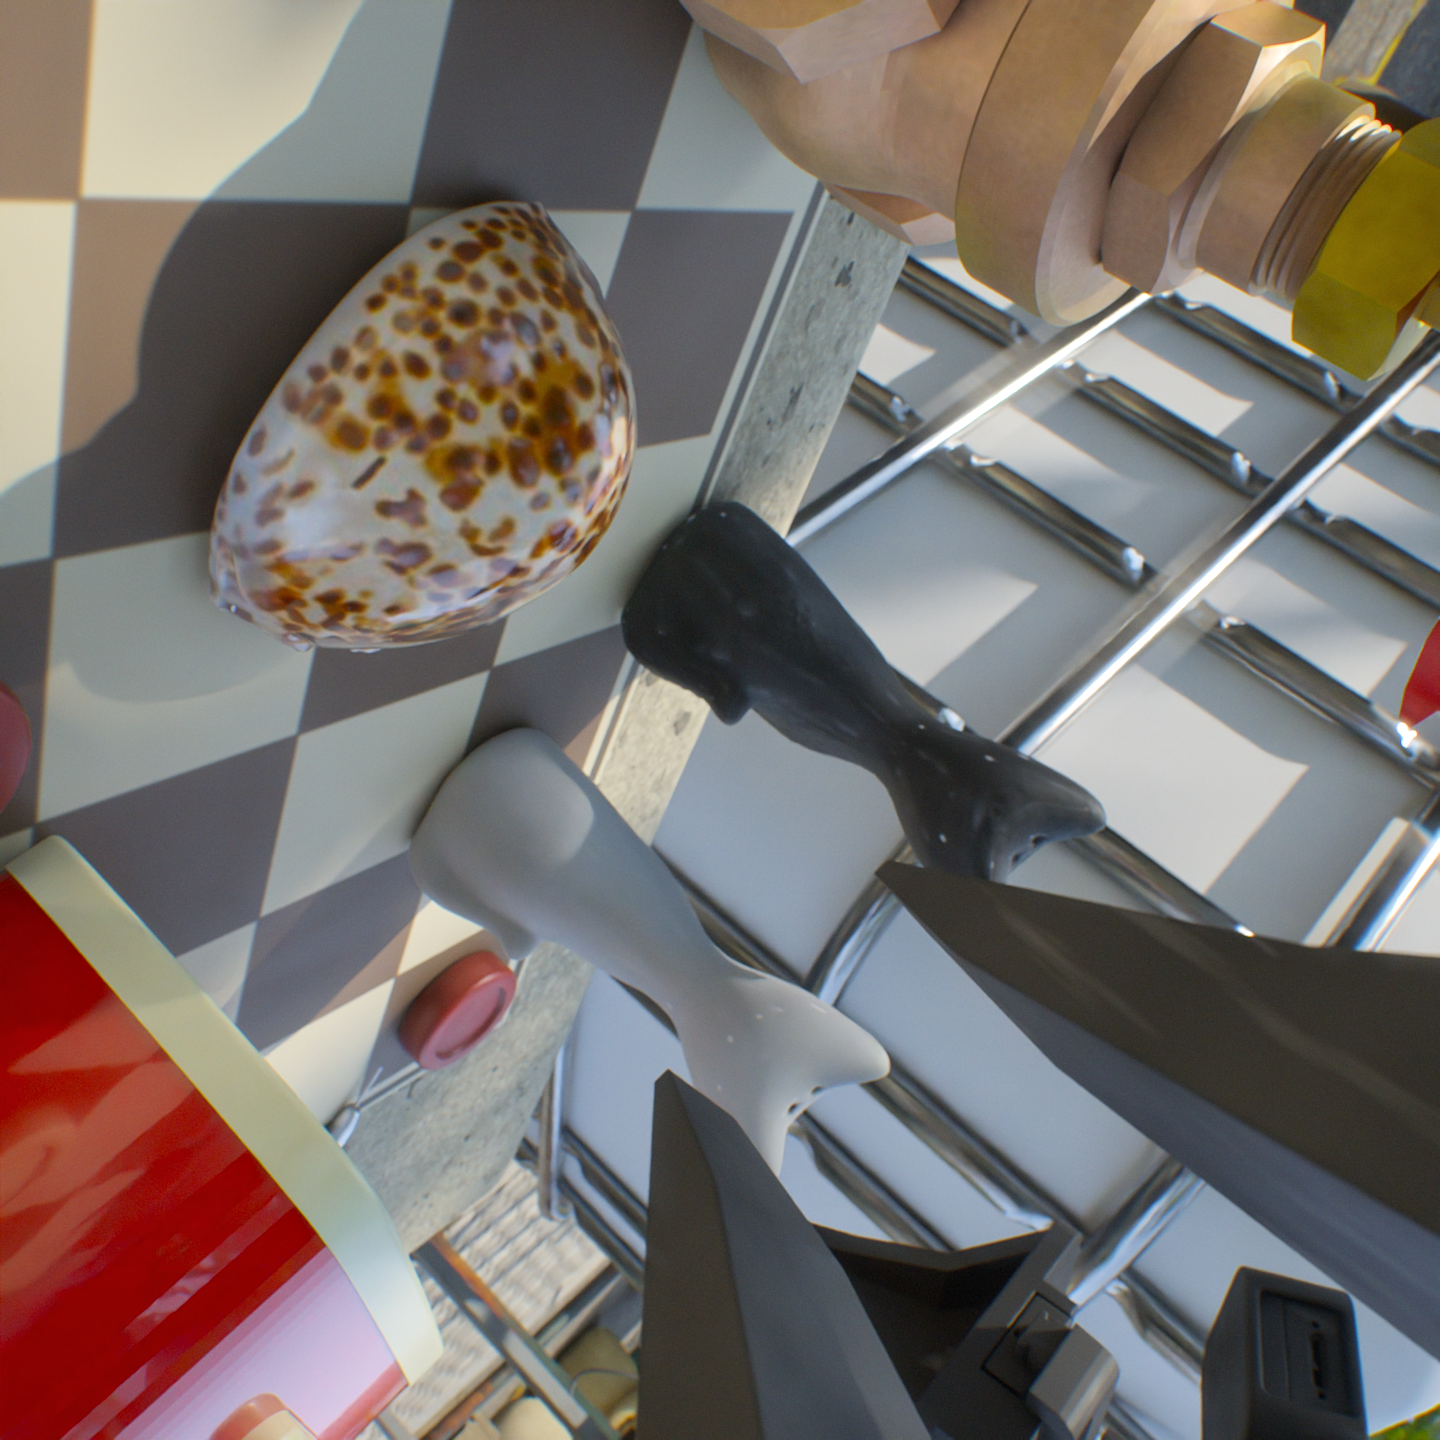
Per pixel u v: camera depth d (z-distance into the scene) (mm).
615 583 301
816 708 297
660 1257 86
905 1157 873
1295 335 181
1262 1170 70
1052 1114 750
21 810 204
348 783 268
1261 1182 74
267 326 183
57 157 147
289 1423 194
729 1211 87
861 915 750
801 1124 931
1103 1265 711
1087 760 825
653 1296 84
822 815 809
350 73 169
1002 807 279
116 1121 175
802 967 837
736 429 301
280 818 258
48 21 138
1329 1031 63
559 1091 1216
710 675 301
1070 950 80
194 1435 175
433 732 281
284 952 290
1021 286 188
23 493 170
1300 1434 291
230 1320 168
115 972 186
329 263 185
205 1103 177
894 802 296
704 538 297
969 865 278
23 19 136
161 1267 166
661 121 219
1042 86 167
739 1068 271
